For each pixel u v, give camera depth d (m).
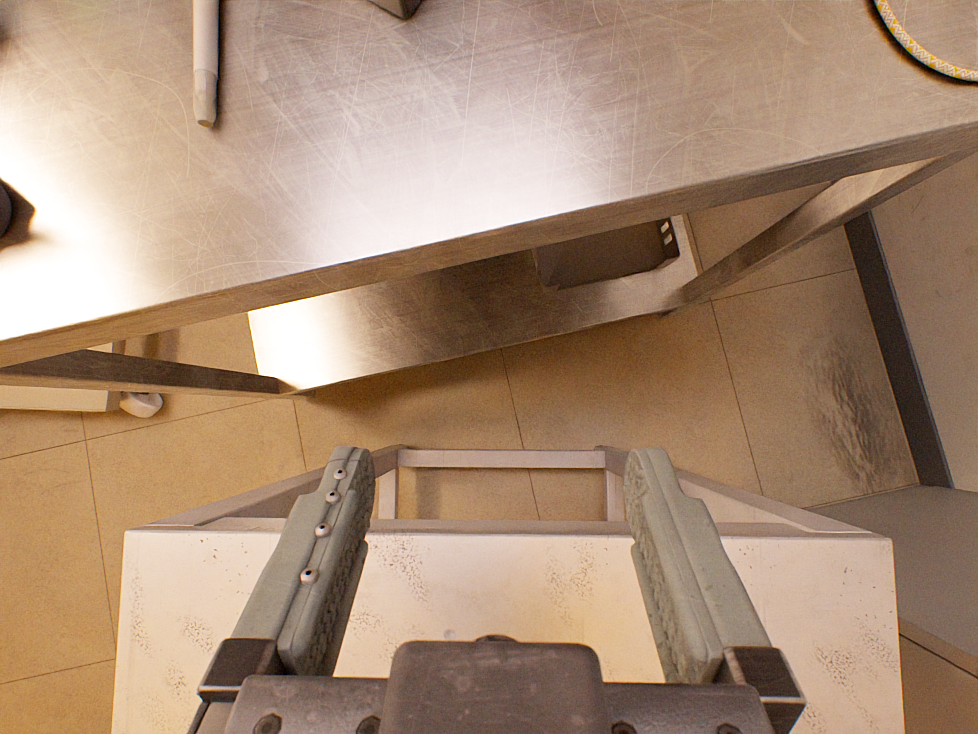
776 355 1.132
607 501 0.980
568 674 0.071
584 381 1.139
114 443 1.158
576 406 1.135
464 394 1.145
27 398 1.021
